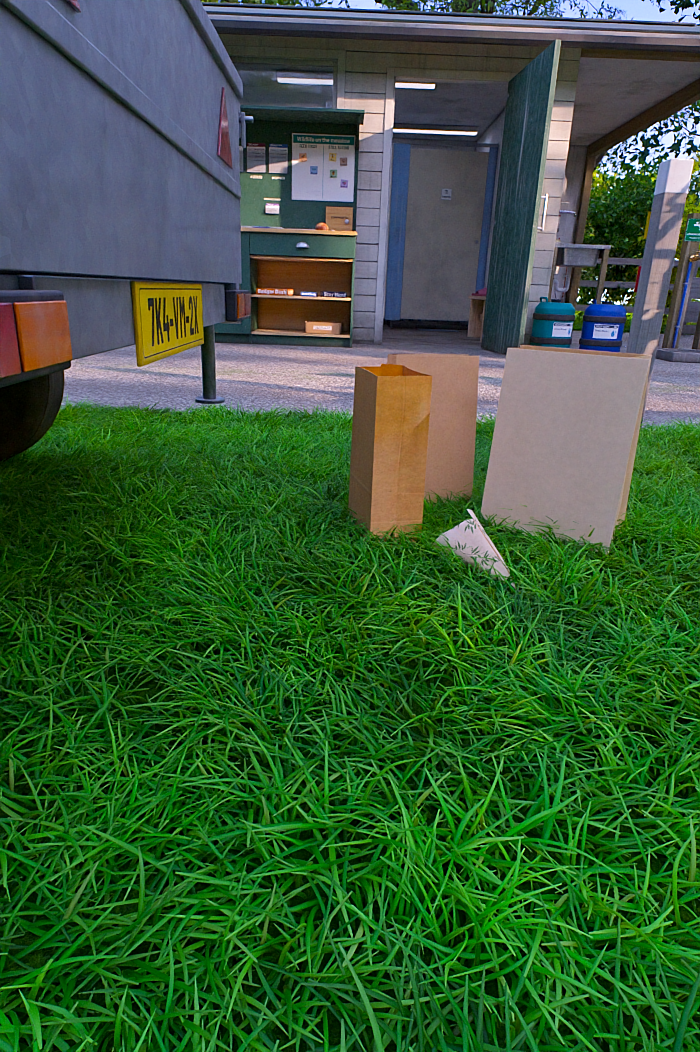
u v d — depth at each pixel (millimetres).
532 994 417
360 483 1220
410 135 8416
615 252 9935
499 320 5218
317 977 424
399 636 867
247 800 562
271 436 1885
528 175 4611
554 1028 397
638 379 1119
